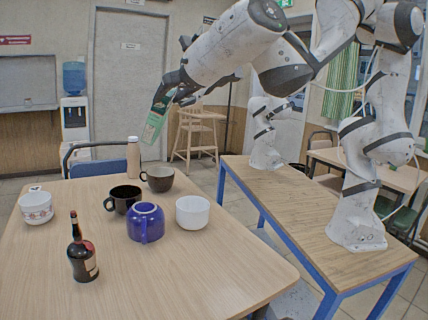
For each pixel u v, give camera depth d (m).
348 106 1.981
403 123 0.496
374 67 0.545
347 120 0.649
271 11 0.286
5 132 2.148
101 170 1.023
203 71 0.376
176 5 2.759
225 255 0.561
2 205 1.760
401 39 0.426
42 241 0.507
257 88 3.370
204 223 0.650
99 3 2.266
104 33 2.495
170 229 0.648
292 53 0.361
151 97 3.090
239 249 0.587
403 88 0.498
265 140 1.225
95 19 2.357
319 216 0.808
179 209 0.631
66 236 0.547
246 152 3.637
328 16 0.409
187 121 3.201
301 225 0.747
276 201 0.910
